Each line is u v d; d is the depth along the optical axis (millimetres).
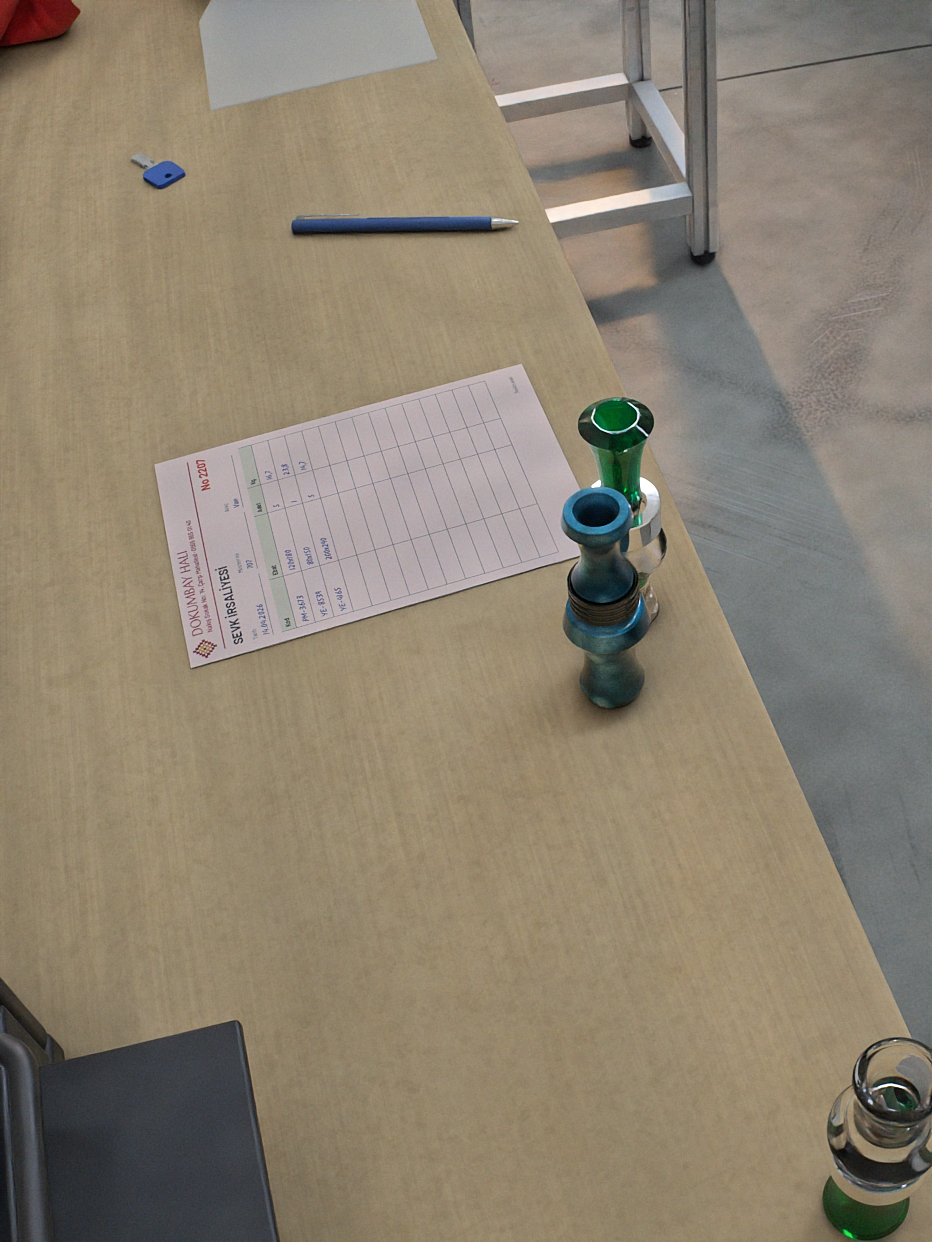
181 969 583
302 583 726
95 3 1176
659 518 658
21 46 1131
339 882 612
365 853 622
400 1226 510
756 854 618
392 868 616
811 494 2002
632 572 626
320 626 707
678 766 650
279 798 641
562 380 826
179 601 720
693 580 724
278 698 679
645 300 2294
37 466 790
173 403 822
